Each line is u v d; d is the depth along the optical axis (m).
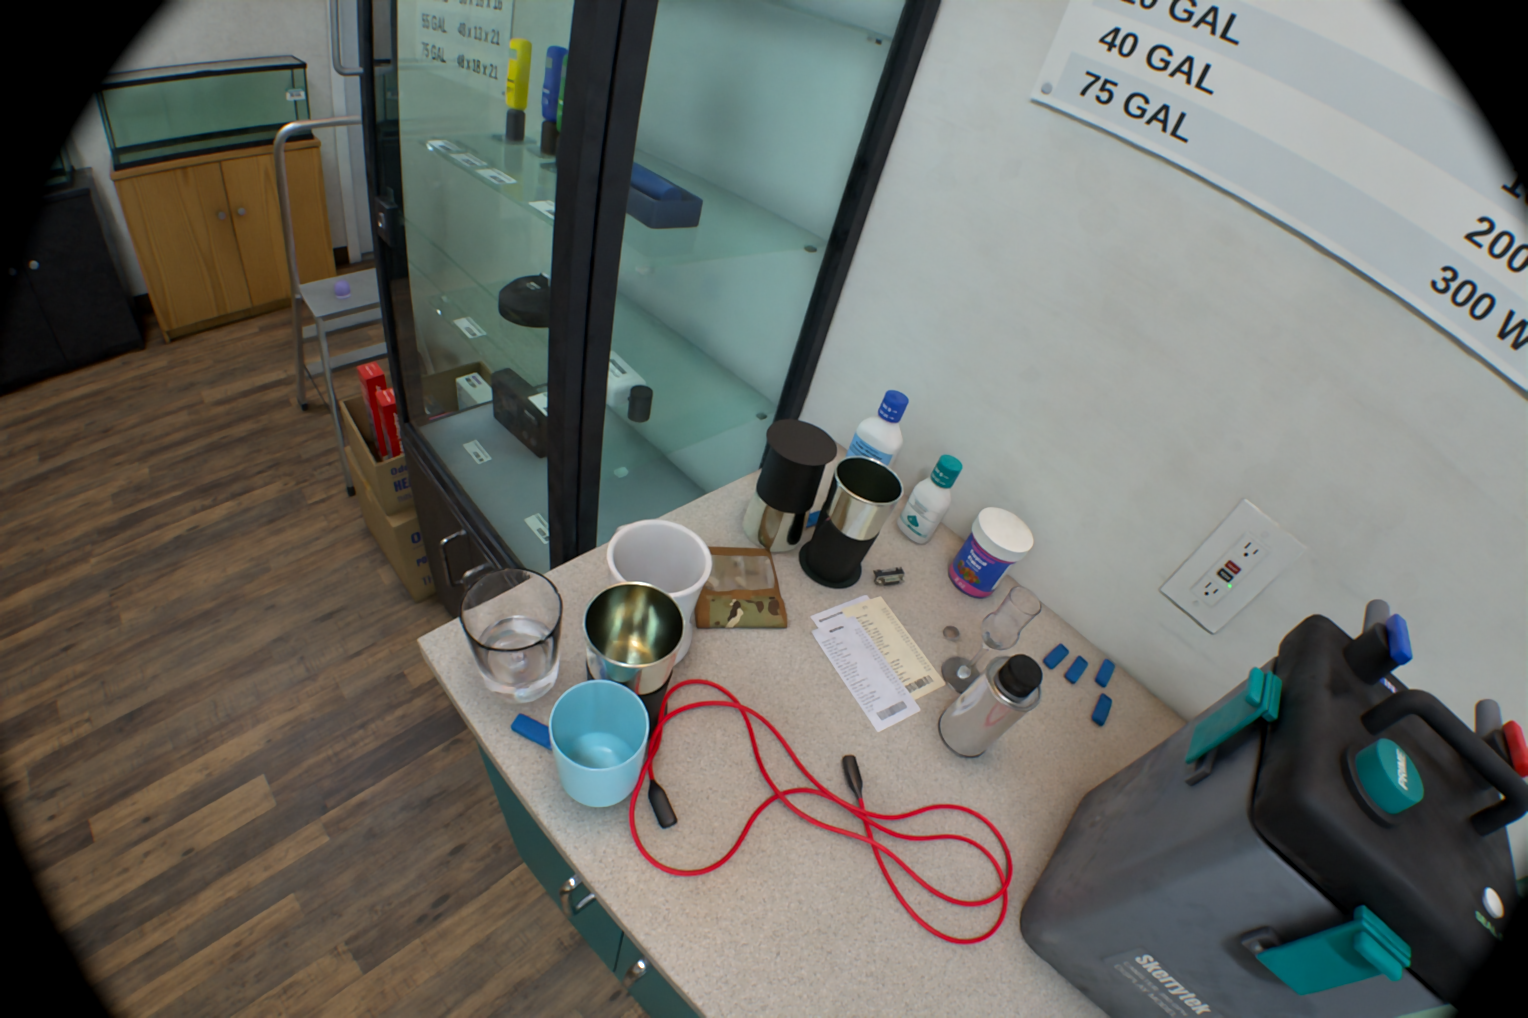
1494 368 0.349
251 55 1.720
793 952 0.419
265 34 1.706
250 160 1.757
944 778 0.558
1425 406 0.401
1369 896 0.236
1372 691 0.322
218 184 1.720
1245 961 0.307
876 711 0.594
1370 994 0.249
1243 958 0.307
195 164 1.609
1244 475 0.543
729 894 0.440
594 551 0.645
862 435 0.768
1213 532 0.584
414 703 1.322
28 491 1.298
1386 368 0.414
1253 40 0.372
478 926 1.041
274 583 1.408
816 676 0.606
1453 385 0.378
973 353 0.703
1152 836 0.372
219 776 1.050
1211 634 0.629
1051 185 0.557
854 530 0.635
